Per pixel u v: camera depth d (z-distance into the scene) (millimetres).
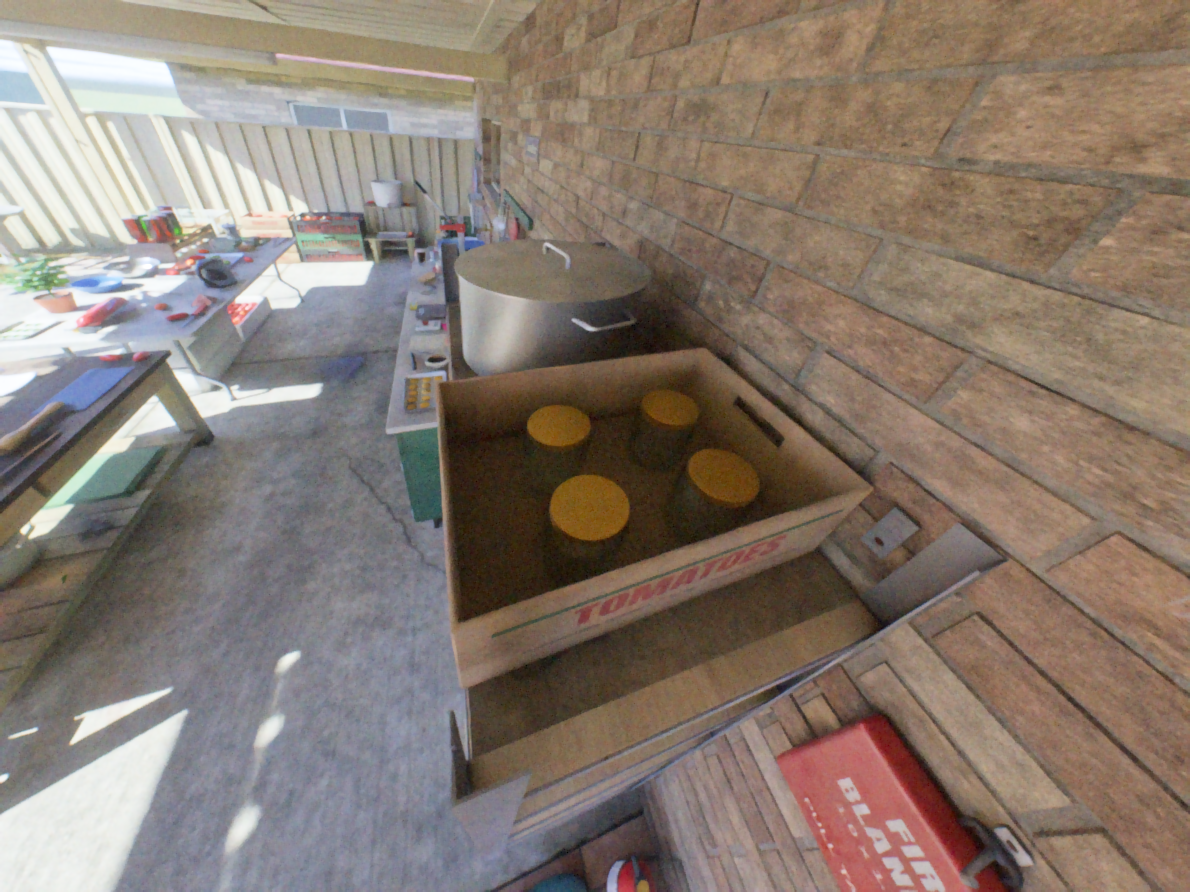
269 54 1916
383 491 1929
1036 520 297
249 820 1025
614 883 910
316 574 1567
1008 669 318
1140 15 237
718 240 619
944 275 341
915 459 373
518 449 571
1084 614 278
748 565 409
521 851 1018
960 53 320
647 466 564
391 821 1043
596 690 340
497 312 615
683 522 488
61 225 4065
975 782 346
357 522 1775
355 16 2032
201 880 941
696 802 814
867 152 399
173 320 2042
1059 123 272
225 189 4302
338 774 1108
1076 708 283
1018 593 310
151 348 2223
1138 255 245
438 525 1796
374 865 980
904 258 370
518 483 518
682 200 707
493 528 459
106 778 1066
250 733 1164
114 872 941
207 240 3150
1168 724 247
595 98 1071
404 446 1413
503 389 529
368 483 1962
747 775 650
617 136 944
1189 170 226
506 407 552
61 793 1037
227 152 4132
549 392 564
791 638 389
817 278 464
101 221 4133
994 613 325
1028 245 291
